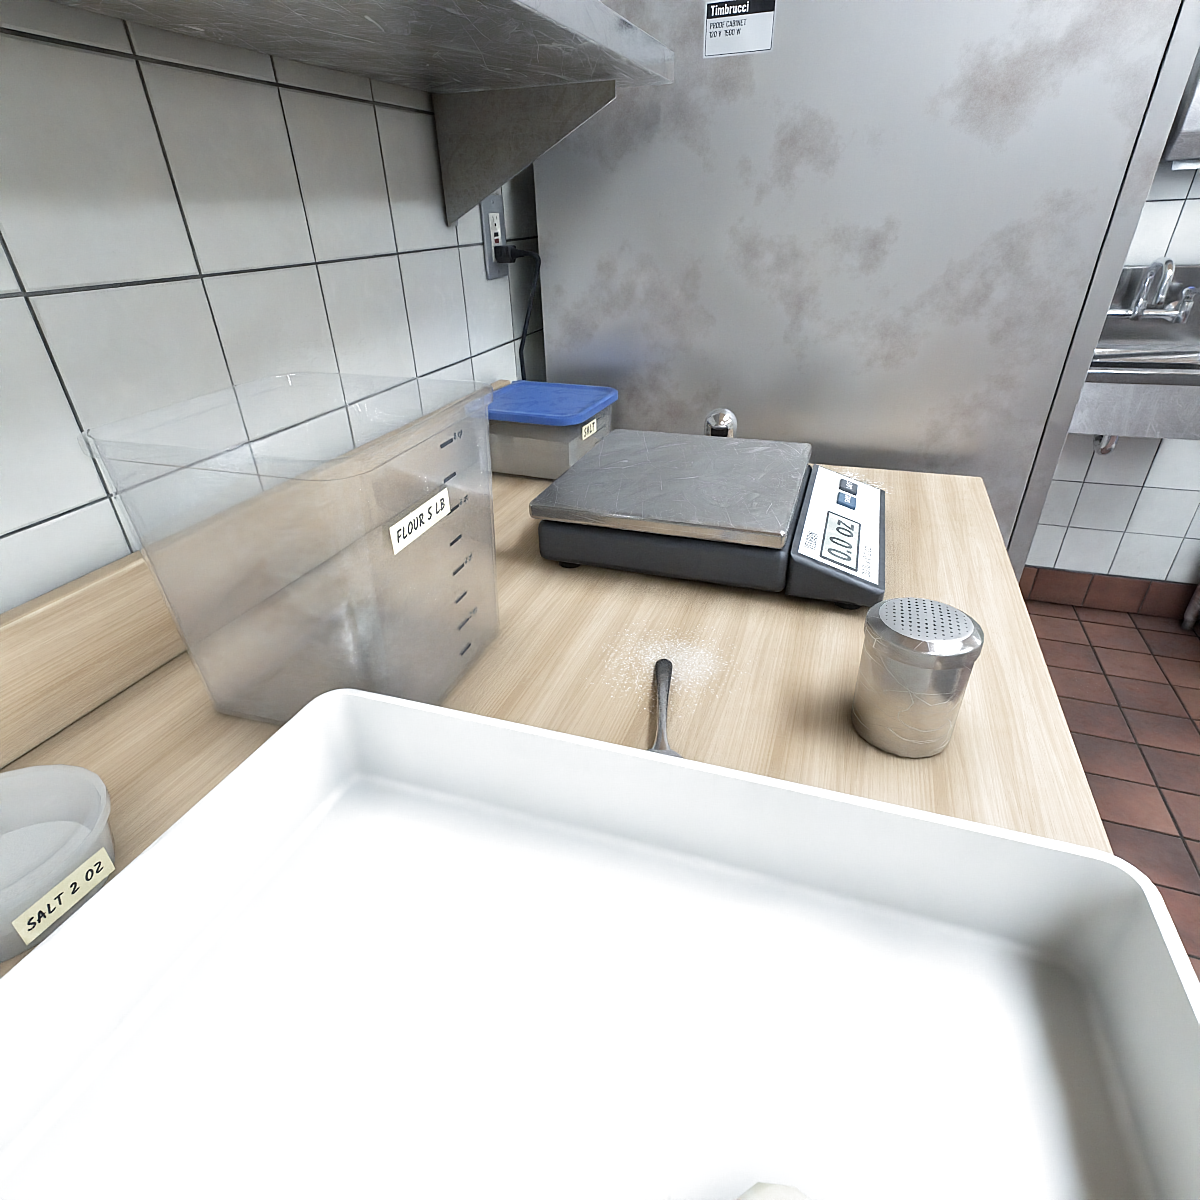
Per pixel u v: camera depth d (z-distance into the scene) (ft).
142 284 1.926
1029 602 7.986
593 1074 1.042
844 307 3.279
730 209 3.249
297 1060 1.072
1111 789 5.496
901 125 2.901
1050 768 1.603
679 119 3.152
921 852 1.175
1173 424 5.730
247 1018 1.129
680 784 1.283
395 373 2.995
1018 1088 1.018
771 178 3.138
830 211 3.120
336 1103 1.020
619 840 1.403
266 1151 0.973
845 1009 1.116
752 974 1.167
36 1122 1.006
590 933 1.238
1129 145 2.707
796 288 3.309
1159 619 7.614
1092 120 2.708
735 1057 1.058
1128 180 2.752
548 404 3.327
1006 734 1.705
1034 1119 0.986
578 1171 0.942
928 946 1.205
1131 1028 1.007
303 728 1.417
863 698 1.656
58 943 0.998
